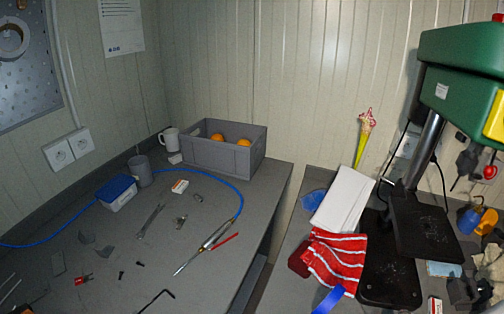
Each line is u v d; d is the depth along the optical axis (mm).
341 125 667
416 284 338
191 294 362
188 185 695
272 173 761
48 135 471
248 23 627
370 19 459
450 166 520
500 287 217
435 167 554
